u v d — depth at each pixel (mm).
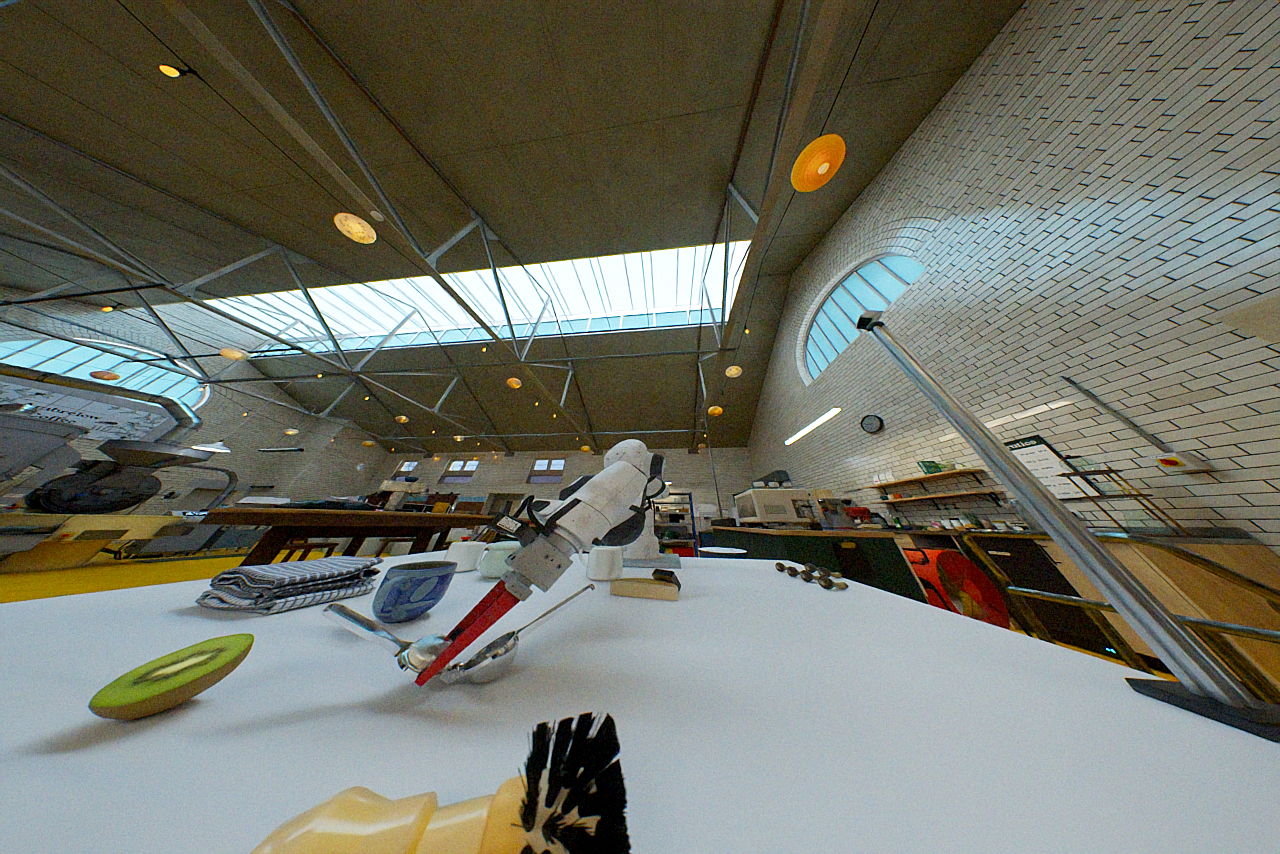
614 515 350
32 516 3292
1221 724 183
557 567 278
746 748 157
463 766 143
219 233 4331
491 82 2540
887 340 461
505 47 2309
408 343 8176
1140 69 1656
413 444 11356
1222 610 1249
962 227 2654
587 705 192
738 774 141
